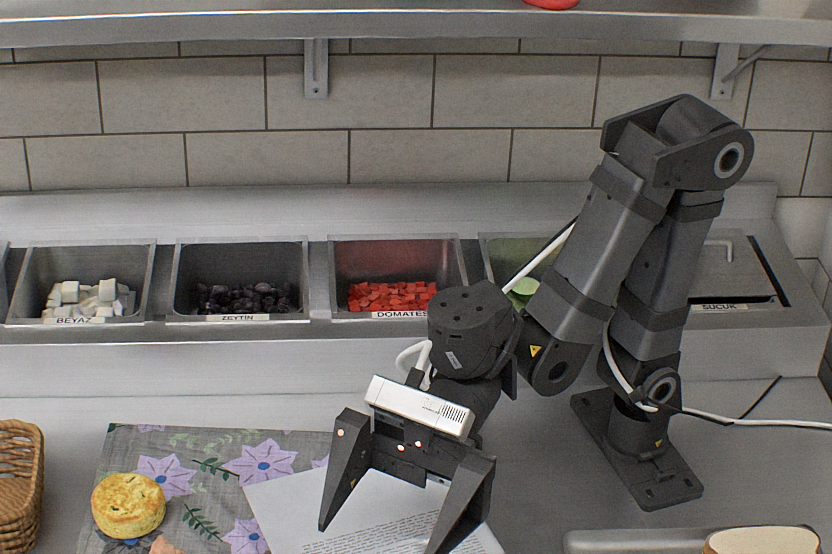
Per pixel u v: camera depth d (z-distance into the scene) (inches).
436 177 61.52
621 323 49.15
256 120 58.91
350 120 59.33
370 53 57.40
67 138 58.55
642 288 47.81
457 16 45.22
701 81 59.51
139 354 53.91
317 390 55.84
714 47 58.49
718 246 60.85
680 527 48.56
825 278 65.25
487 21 45.42
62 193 59.75
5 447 49.64
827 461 52.88
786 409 55.76
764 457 53.06
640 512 50.22
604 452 52.92
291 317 55.21
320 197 61.01
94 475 50.87
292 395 55.63
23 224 60.44
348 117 59.23
